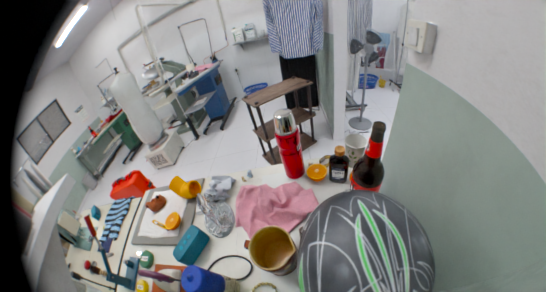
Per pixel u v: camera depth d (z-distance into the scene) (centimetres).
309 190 55.5
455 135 32.3
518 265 15.3
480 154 25.8
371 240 19.0
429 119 40.8
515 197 17.8
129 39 130.7
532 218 13.8
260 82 292.5
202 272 25.4
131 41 136.0
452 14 19.3
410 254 18.0
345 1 85.6
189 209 52.7
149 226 47.7
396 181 68.0
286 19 101.7
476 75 21.3
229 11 175.6
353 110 240.3
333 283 18.3
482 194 26.3
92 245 42.2
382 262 17.5
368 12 133.3
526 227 14.9
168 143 181.1
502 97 17.1
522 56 9.9
